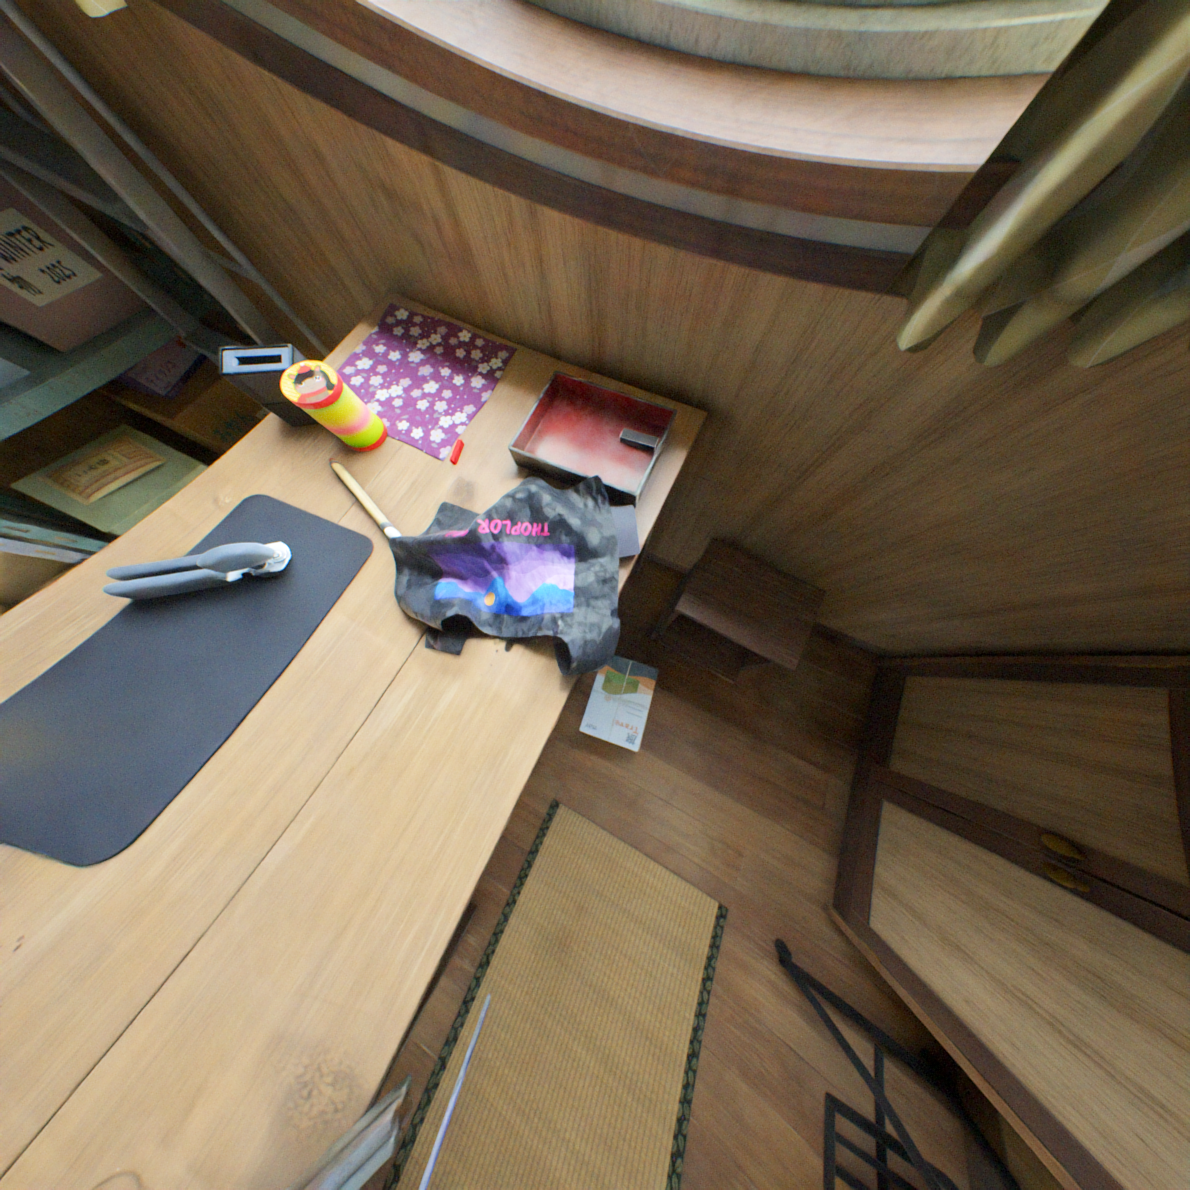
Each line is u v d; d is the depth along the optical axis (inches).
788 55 12.03
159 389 38.54
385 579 17.07
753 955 34.00
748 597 28.36
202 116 21.55
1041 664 27.87
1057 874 22.44
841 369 15.71
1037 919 23.37
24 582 42.98
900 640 36.67
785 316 14.86
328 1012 12.21
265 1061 12.03
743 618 27.79
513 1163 31.08
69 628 16.64
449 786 14.00
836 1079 32.01
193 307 36.41
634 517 16.60
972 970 24.99
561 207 15.27
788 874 35.82
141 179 23.82
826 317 14.36
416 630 16.18
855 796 37.10
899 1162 31.08
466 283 20.80
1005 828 25.56
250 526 18.02
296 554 17.46
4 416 31.82
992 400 14.87
